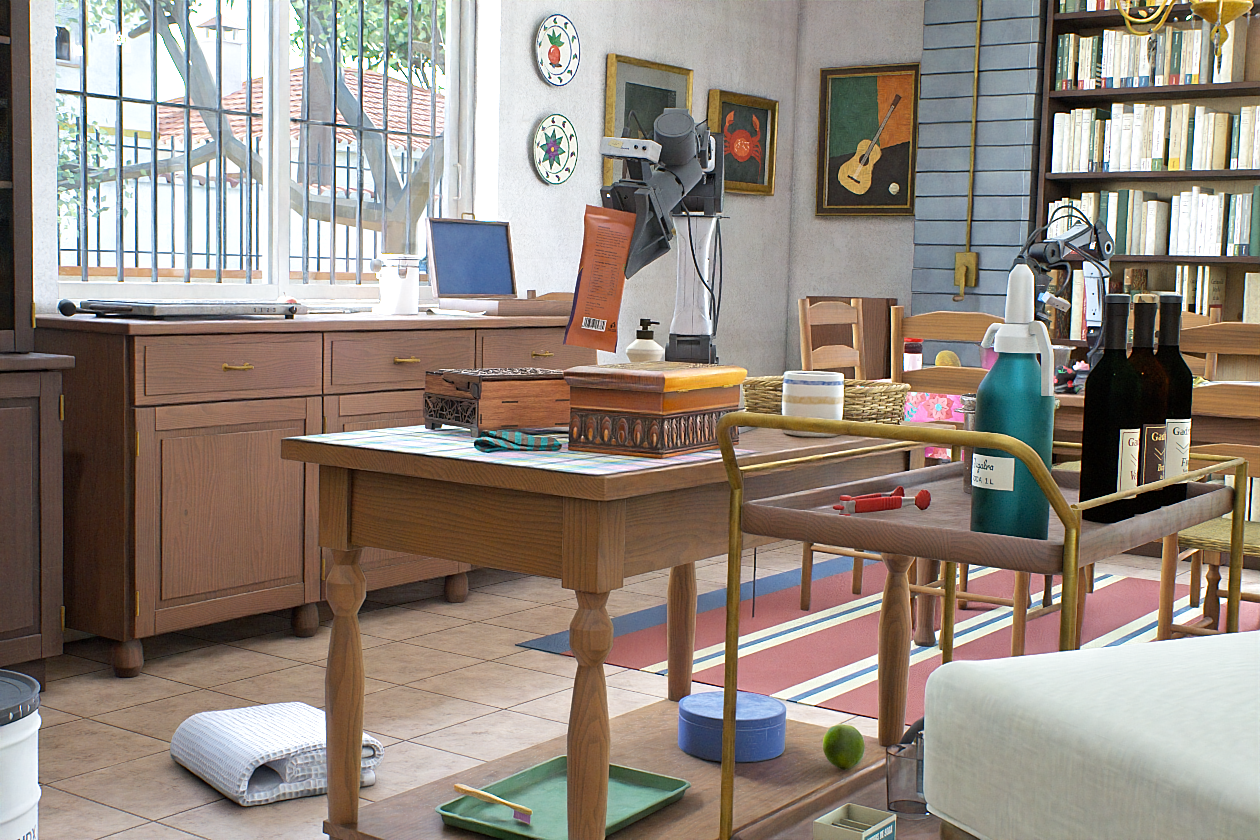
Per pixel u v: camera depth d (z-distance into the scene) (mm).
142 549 4045
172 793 3220
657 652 4483
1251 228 6032
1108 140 6318
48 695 3914
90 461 4089
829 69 7253
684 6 6644
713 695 2930
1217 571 4146
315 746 3218
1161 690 1163
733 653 2144
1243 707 1115
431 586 5345
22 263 3850
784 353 7518
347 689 2402
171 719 3734
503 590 5310
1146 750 1077
